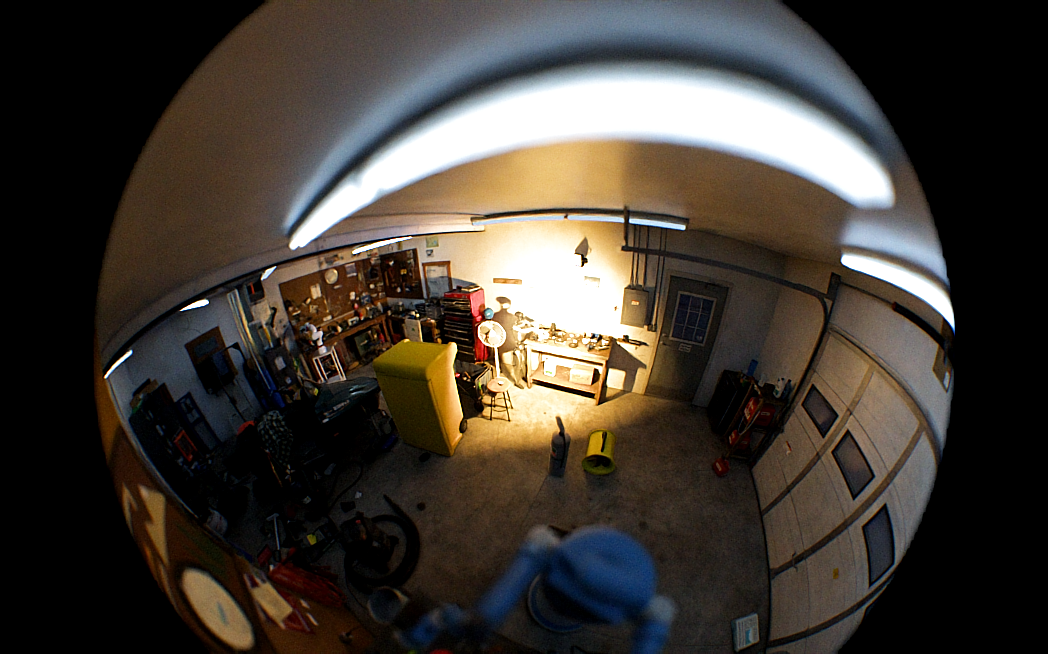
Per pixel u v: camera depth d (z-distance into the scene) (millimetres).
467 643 559
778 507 1137
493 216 2379
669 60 110
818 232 467
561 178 918
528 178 929
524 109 234
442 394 2466
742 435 1971
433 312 4478
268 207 414
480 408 3428
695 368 3026
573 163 692
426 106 273
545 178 928
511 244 3566
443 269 4435
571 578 604
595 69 161
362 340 4792
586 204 1657
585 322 3607
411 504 2028
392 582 1210
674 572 1228
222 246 434
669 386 3362
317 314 3981
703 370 2969
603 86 193
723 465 1989
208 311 1616
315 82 97
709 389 3020
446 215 2036
